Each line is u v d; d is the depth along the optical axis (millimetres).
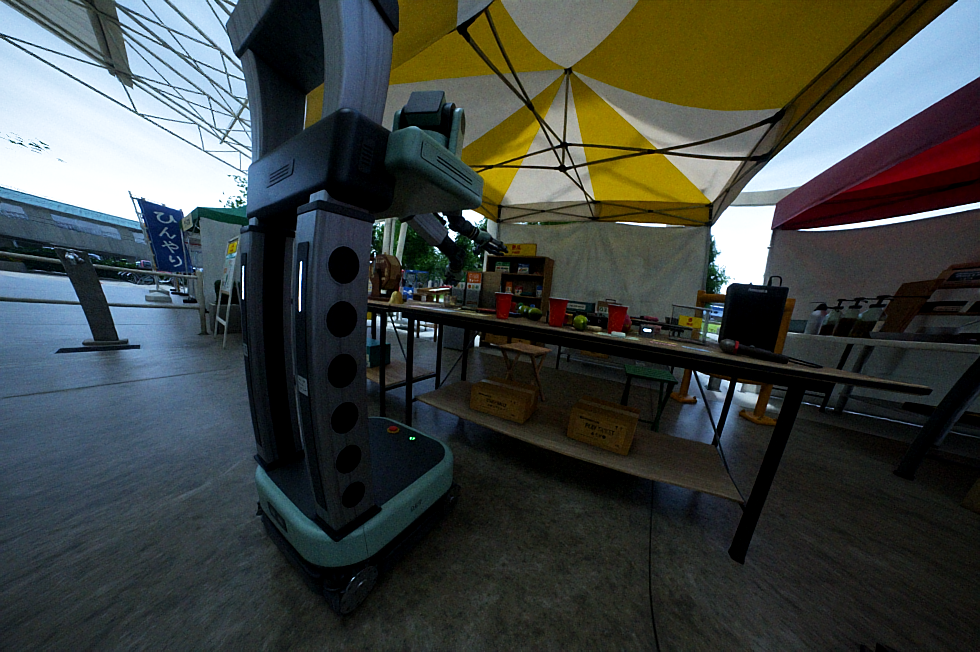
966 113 1376
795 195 2104
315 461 453
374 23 380
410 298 4800
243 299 562
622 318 961
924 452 1273
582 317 962
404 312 1360
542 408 1491
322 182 380
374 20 380
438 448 901
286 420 674
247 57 483
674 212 2940
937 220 2039
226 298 3085
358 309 482
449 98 1968
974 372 1207
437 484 772
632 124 2217
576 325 968
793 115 1315
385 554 588
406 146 417
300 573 538
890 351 2139
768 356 674
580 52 1594
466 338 1828
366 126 387
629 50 1465
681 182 2608
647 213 3116
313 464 460
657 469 926
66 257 1937
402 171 445
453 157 518
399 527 625
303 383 431
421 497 703
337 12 339
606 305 3117
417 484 706
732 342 739
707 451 1043
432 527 788
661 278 3129
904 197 2062
